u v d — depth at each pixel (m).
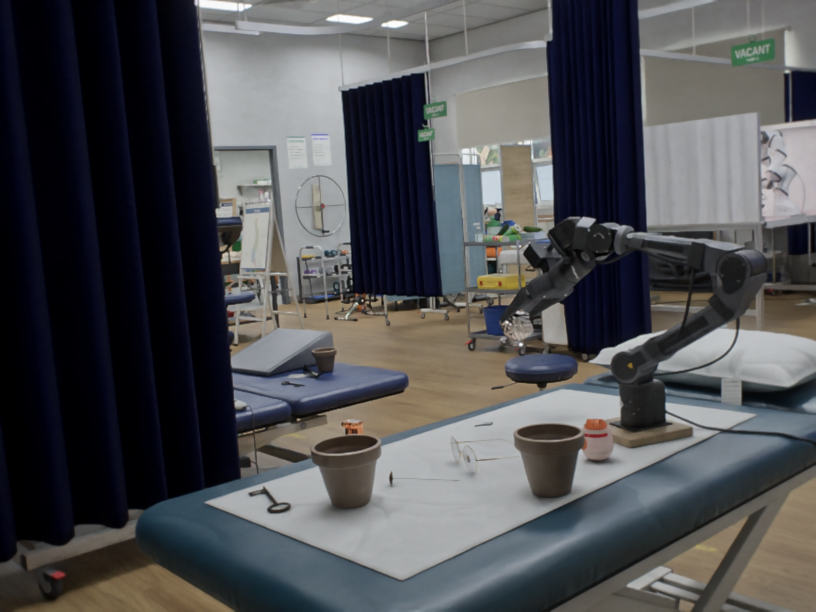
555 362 3.776
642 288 3.949
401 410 5.138
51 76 2.086
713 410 1.851
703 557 2.818
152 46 2.204
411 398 5.439
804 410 1.845
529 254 1.806
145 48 2.210
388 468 1.592
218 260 2.365
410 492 1.451
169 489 2.396
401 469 1.581
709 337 2.119
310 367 4.058
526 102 11.664
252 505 1.445
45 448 2.077
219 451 2.435
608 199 3.914
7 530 2.028
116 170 2.180
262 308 11.325
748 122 6.457
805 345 2.025
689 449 1.593
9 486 2.135
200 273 2.371
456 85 12.706
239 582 1.194
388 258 7.449
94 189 2.239
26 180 2.029
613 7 3.767
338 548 1.236
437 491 1.447
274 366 3.916
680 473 1.464
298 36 11.539
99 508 2.224
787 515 3.121
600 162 3.935
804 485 3.414
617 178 3.883
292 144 11.549
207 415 2.433
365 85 7.356
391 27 11.867
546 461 1.356
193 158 2.328
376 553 1.208
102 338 2.157
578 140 4.020
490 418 1.910
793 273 9.310
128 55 2.254
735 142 6.559
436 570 1.143
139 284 2.203
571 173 4.075
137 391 2.259
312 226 11.819
